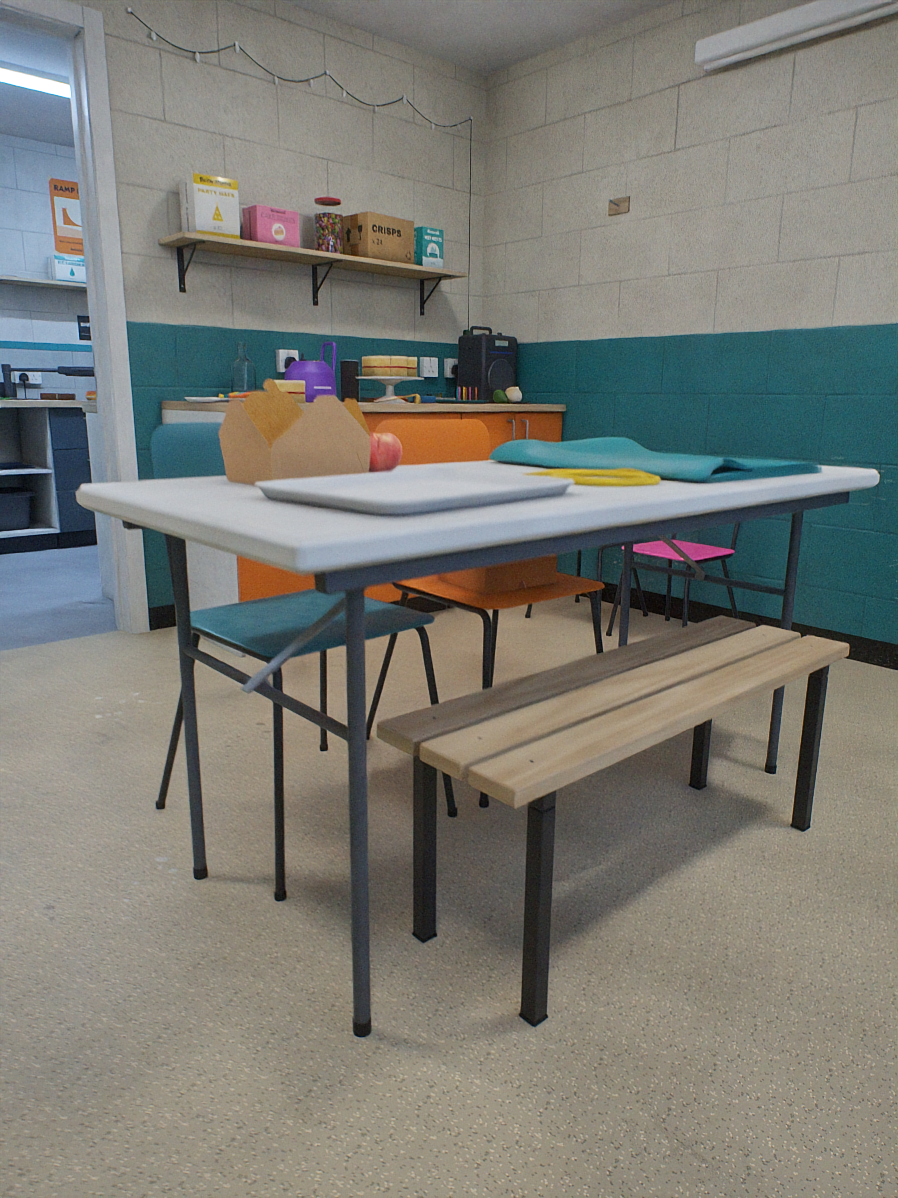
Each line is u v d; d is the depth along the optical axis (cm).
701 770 191.4
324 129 327.9
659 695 139.5
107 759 204.7
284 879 148.7
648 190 323.7
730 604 323.4
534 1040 116.9
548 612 350.0
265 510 108.5
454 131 370.3
